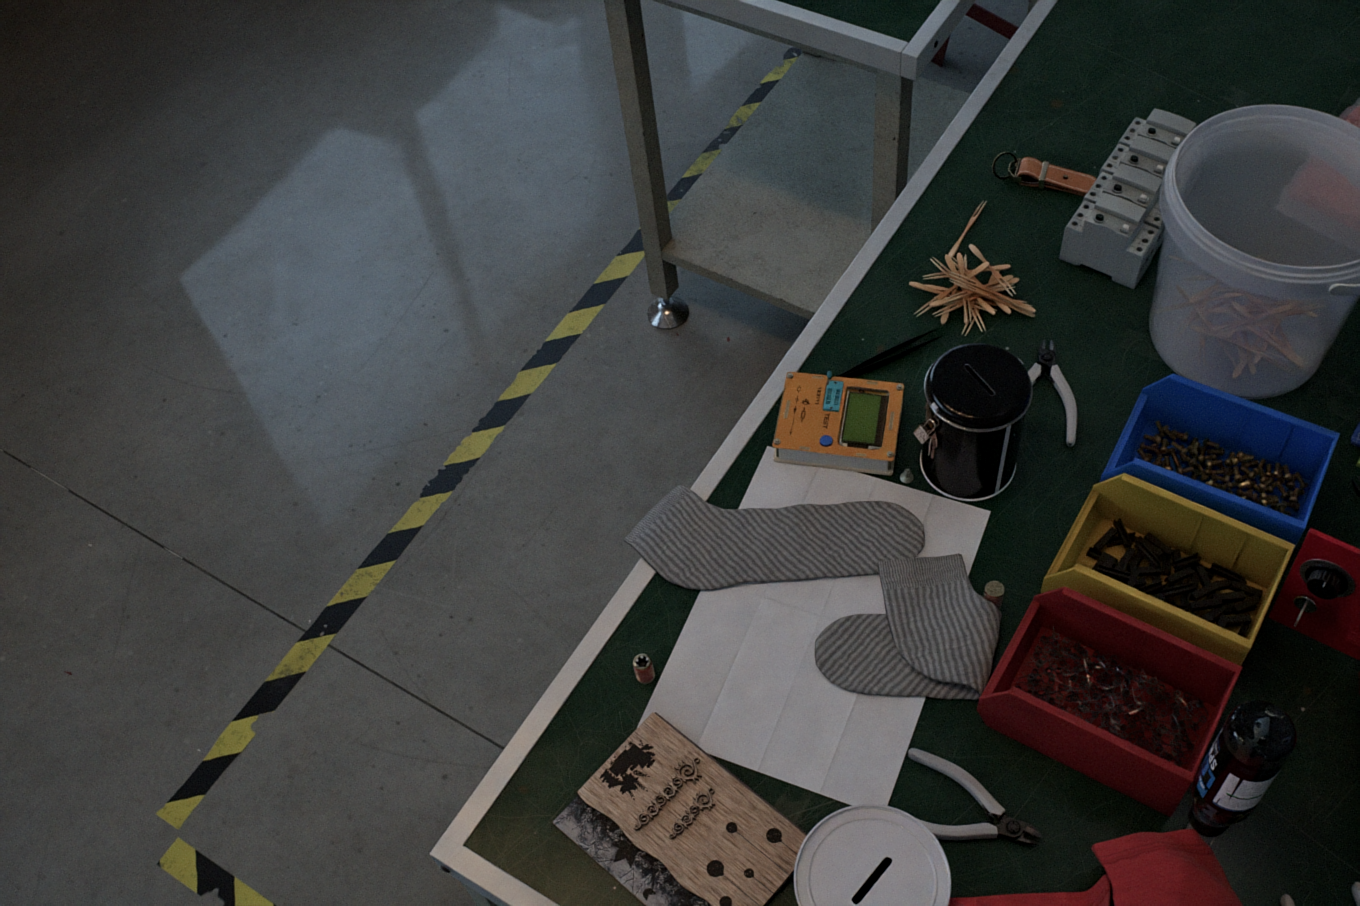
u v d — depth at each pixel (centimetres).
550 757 112.7
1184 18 156.1
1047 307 134.2
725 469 126.8
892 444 123.9
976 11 249.7
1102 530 119.4
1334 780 105.6
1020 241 139.3
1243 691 110.4
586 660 117.1
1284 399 125.8
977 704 111.9
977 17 250.4
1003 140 147.6
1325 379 126.6
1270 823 104.2
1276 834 103.7
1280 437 118.2
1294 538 111.3
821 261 215.9
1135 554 117.1
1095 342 131.3
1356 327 129.6
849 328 134.9
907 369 131.5
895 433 124.5
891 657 114.4
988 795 106.4
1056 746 106.7
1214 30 154.6
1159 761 100.2
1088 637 112.2
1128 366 129.4
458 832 109.6
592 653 117.5
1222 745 92.5
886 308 135.9
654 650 117.3
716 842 106.4
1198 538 114.9
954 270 135.2
